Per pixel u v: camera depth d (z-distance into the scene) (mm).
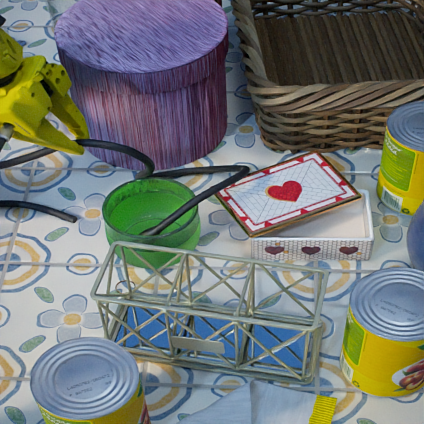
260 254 844
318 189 860
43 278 844
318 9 1139
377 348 687
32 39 1110
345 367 750
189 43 851
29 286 837
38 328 803
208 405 745
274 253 842
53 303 823
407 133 827
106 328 748
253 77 880
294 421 729
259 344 709
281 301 818
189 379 763
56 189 925
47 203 911
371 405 740
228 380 761
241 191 860
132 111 871
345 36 1085
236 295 784
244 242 869
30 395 755
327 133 918
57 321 808
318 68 1045
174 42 853
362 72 1039
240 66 1059
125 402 637
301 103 870
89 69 836
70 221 887
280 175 874
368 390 742
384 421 729
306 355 717
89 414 631
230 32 1108
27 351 786
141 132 894
